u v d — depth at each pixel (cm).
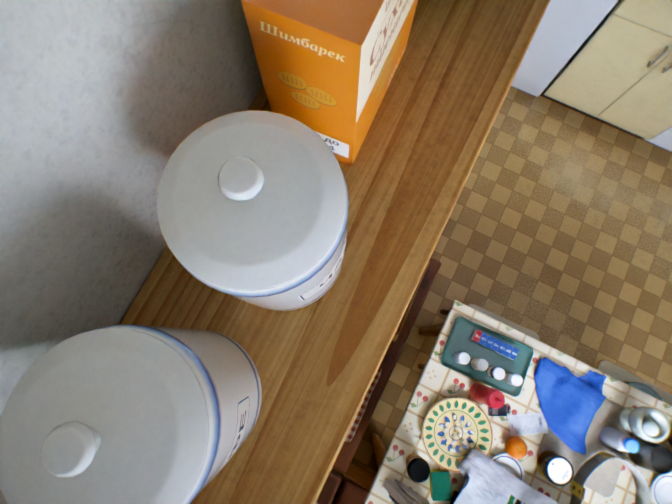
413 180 35.3
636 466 129.5
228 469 30.8
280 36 22.9
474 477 123.7
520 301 214.5
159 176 29.2
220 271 20.0
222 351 25.9
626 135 232.9
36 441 18.0
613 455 125.6
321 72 24.4
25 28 16.2
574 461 129.5
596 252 219.5
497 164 229.6
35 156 19.2
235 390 24.1
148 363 19.0
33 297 23.2
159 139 27.2
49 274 23.5
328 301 33.3
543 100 237.3
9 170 18.3
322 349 32.6
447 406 131.8
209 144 21.0
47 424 18.1
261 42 24.2
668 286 215.8
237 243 19.8
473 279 216.8
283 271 20.1
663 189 226.4
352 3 21.4
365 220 34.6
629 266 218.0
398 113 36.6
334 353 32.5
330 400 31.8
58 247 23.2
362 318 33.0
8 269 20.7
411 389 205.9
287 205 20.1
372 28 21.5
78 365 18.8
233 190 18.3
